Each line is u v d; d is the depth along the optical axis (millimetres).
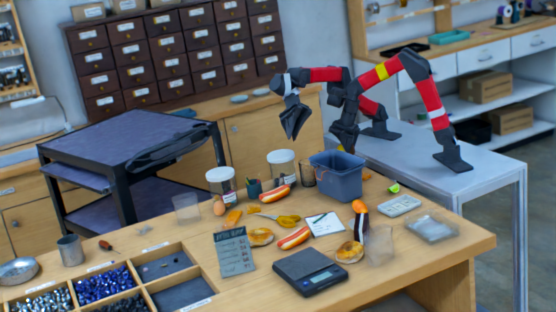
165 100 3718
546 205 3914
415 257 1891
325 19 4298
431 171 2354
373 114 2679
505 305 3064
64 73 3650
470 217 3910
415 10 4582
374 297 1795
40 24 3524
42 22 3525
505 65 5115
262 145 3792
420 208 2175
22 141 3616
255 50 3883
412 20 4594
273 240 2113
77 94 3713
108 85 3549
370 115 2719
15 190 3235
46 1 3505
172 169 3580
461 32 4468
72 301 2009
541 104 4946
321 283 1788
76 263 2144
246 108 3663
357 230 1987
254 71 3918
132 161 2567
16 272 2141
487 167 2317
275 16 3881
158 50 3620
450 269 2113
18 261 2186
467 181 2233
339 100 2436
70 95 3697
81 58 3446
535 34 4477
